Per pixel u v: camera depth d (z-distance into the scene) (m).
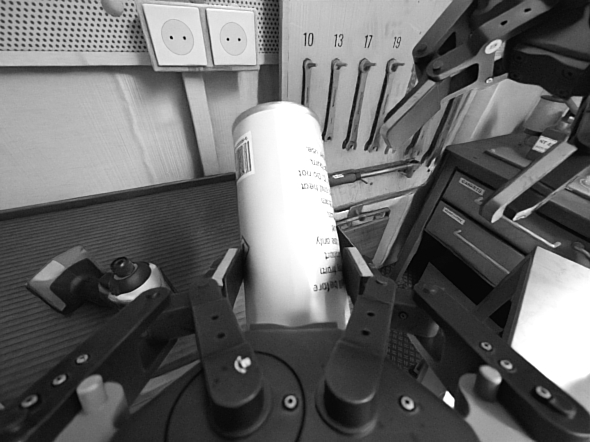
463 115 1.047
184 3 0.404
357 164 0.806
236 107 0.635
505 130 1.265
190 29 0.419
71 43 0.427
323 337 0.079
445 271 1.568
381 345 0.068
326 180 0.160
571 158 0.099
